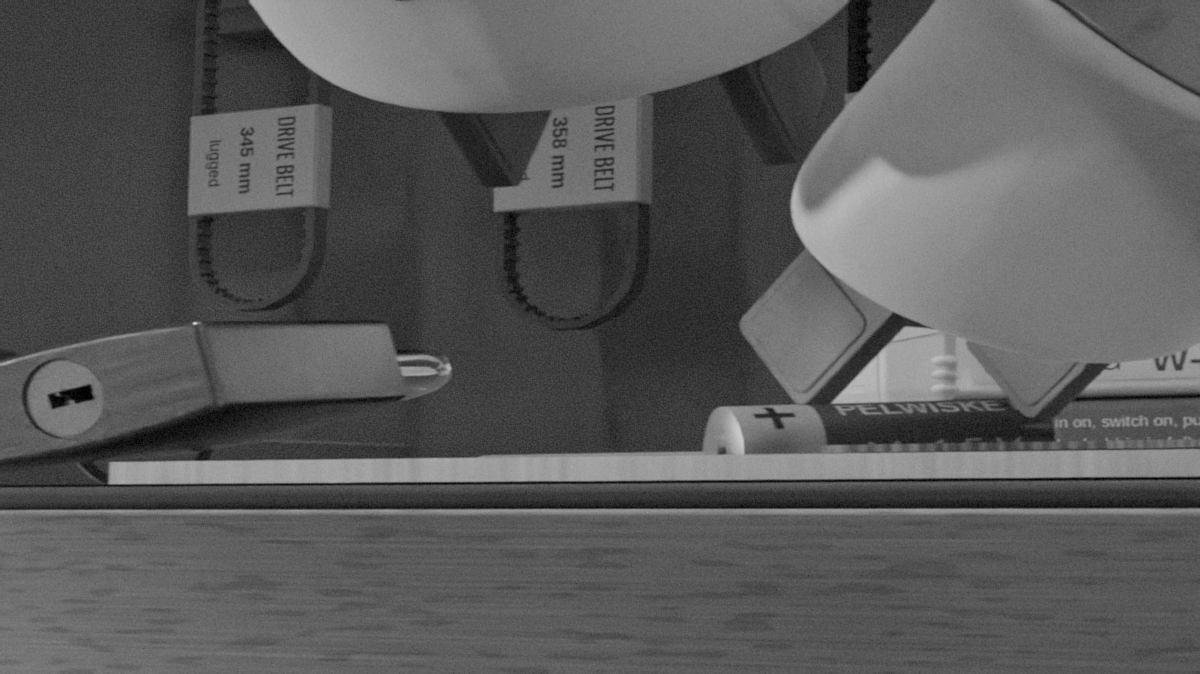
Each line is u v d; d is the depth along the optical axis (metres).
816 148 0.381
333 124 0.973
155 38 1.015
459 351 0.941
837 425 0.419
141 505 0.255
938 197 0.362
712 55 0.335
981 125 0.356
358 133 0.967
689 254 0.900
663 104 0.908
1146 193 0.358
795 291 0.398
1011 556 0.189
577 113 0.862
